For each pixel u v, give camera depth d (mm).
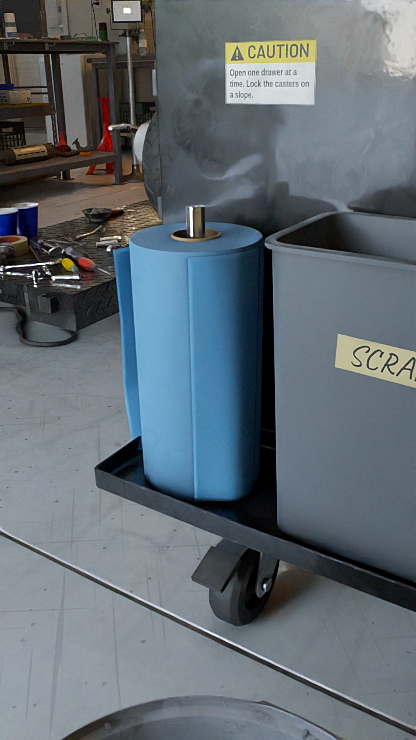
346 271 421
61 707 744
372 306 420
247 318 533
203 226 539
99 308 1624
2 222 1947
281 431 503
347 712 732
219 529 552
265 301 626
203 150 603
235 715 453
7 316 1964
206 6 550
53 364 1634
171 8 568
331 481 494
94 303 1604
